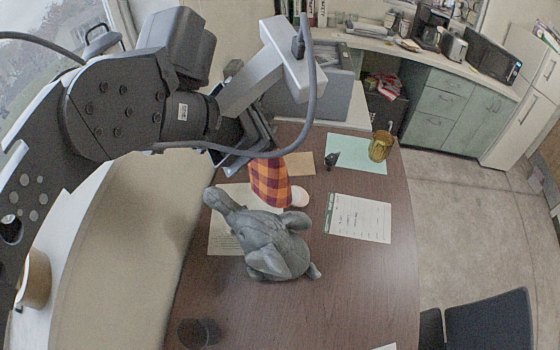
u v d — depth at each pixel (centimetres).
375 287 49.2
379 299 47.1
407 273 50.4
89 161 8.8
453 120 136.2
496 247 112.0
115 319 26.3
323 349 40.5
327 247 57.2
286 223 41.8
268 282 51.9
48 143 5.8
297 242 46.7
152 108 11.7
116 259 29.8
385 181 69.5
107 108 8.2
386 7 124.2
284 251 41.4
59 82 5.6
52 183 6.4
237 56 79.1
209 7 48.8
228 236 59.8
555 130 107.0
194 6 41.8
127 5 33.5
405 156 172.6
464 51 98.6
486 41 86.0
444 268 111.9
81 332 17.0
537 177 143.7
